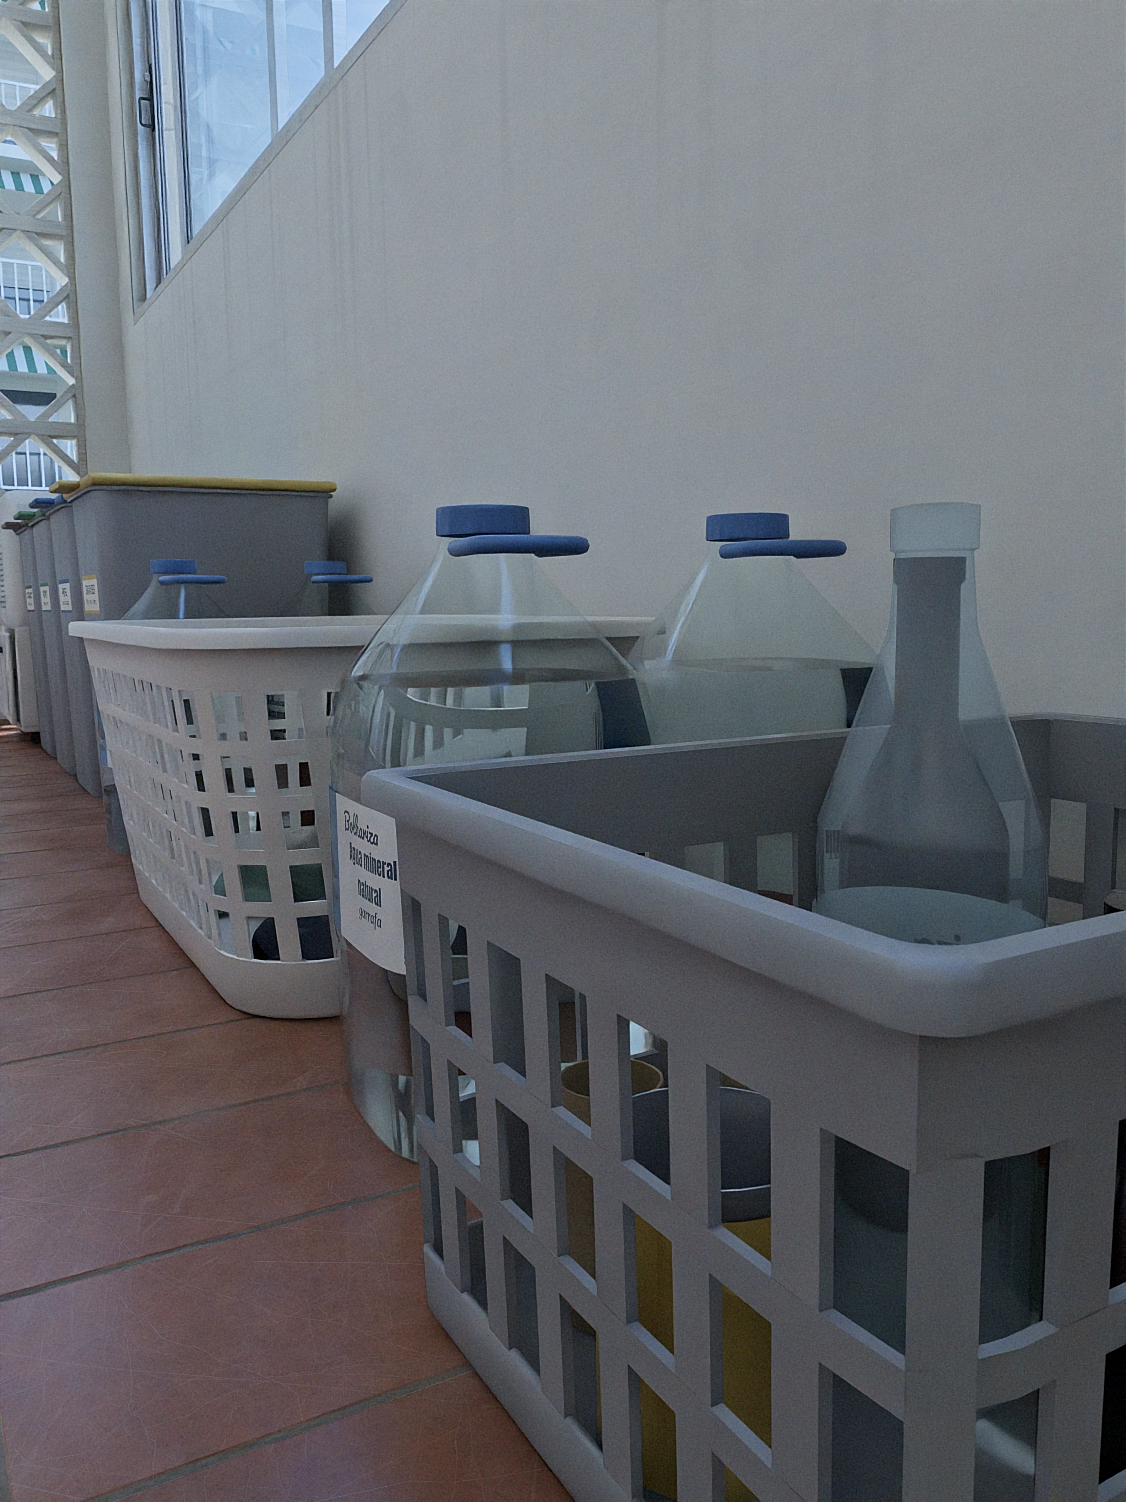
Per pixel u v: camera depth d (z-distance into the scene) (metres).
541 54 1.102
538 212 1.128
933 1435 0.237
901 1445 0.394
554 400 1.127
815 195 0.798
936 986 0.206
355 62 1.514
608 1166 0.329
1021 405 0.666
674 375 0.955
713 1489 0.299
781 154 0.825
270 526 1.544
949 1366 0.235
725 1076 0.498
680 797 0.523
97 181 3.007
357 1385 0.433
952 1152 0.228
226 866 0.787
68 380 3.105
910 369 0.736
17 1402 0.426
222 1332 0.466
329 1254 0.520
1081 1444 0.256
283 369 1.872
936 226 0.710
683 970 0.286
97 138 2.998
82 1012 0.834
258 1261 0.516
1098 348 0.622
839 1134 0.242
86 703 1.734
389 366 1.484
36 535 2.052
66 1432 0.411
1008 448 0.676
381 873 0.585
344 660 0.756
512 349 1.194
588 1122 0.445
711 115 0.889
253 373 2.023
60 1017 0.825
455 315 1.305
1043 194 0.644
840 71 0.770
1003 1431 0.400
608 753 0.504
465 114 1.248
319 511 1.576
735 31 0.858
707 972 0.277
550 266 1.116
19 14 2.913
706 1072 0.282
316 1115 0.661
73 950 0.985
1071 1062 0.237
